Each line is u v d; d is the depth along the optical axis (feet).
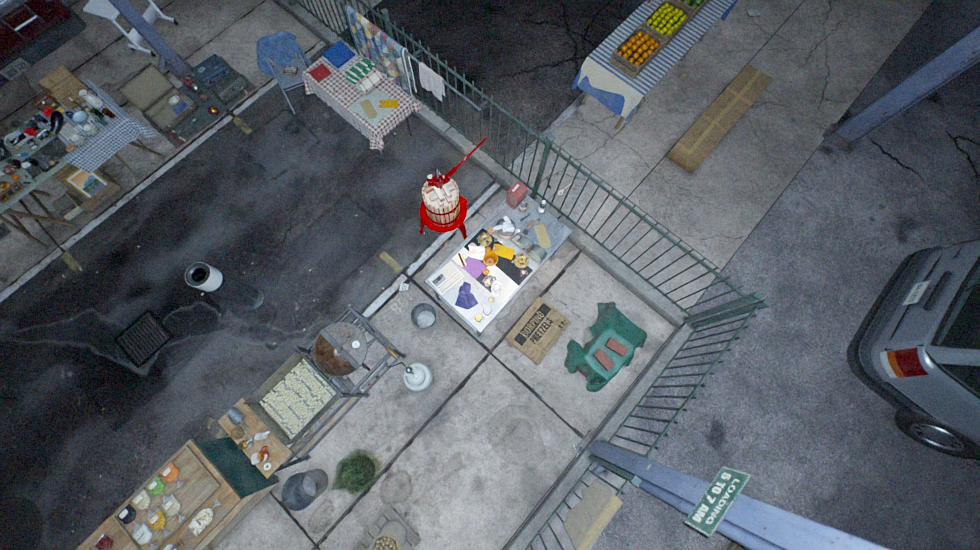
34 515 13.612
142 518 11.053
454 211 14.262
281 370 12.056
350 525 13.526
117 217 16.589
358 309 15.532
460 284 13.151
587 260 16.067
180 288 15.765
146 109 17.606
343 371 12.436
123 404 14.587
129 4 15.410
